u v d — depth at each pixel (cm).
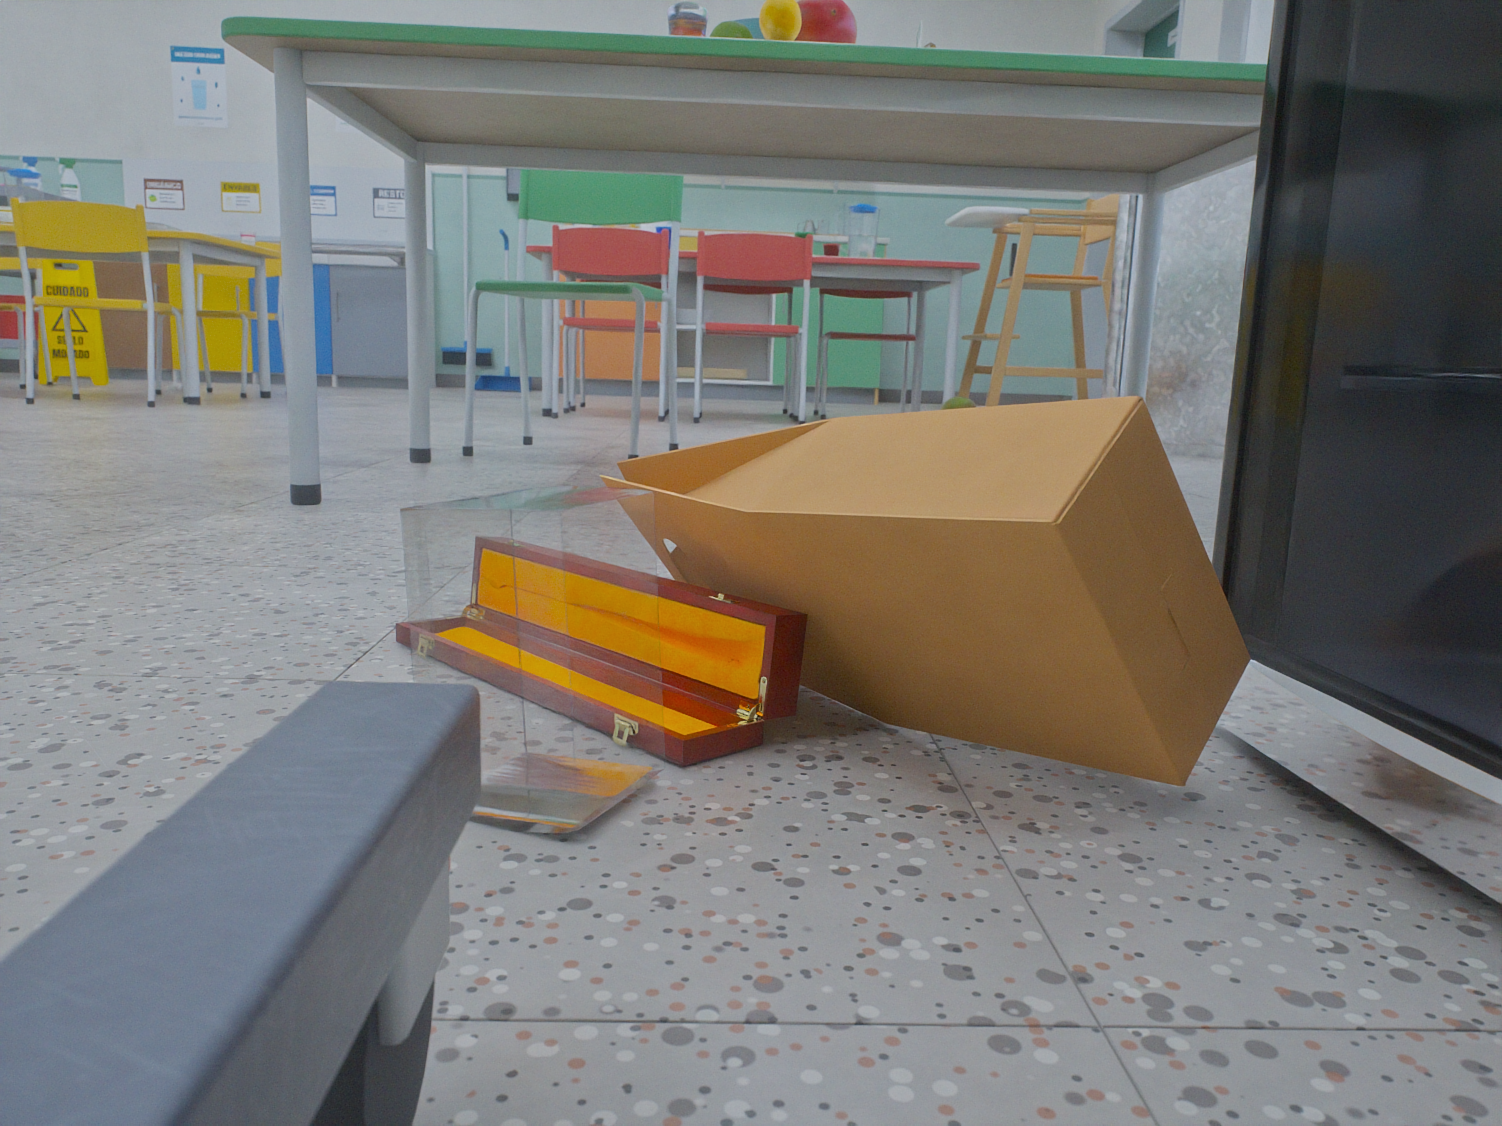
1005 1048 38.2
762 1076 36.3
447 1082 35.5
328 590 105.6
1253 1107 35.6
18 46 619.6
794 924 46.2
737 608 68.6
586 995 40.5
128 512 148.4
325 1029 21.2
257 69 626.2
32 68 621.9
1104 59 147.7
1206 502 204.1
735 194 647.5
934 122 180.9
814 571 63.6
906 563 57.3
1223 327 304.5
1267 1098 36.1
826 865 51.7
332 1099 28.3
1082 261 448.8
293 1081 19.6
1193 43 506.0
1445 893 51.0
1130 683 53.0
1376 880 52.1
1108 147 196.2
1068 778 63.7
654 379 617.6
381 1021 29.5
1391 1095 36.5
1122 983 42.6
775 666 66.9
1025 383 673.3
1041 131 184.9
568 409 425.1
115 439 252.9
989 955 44.3
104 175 633.4
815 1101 35.2
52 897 46.2
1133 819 58.2
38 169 631.6
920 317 463.1
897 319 663.8
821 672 74.3
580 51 145.8
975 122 179.9
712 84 152.7
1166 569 54.3
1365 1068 37.8
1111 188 220.0
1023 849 54.1
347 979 22.5
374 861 24.2
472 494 179.1
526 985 41.0
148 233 379.5
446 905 34.0
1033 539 49.8
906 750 67.4
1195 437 312.4
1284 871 52.7
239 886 21.7
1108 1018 40.2
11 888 46.9
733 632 69.0
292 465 159.4
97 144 630.3
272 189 634.0
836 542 60.0
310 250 155.5
